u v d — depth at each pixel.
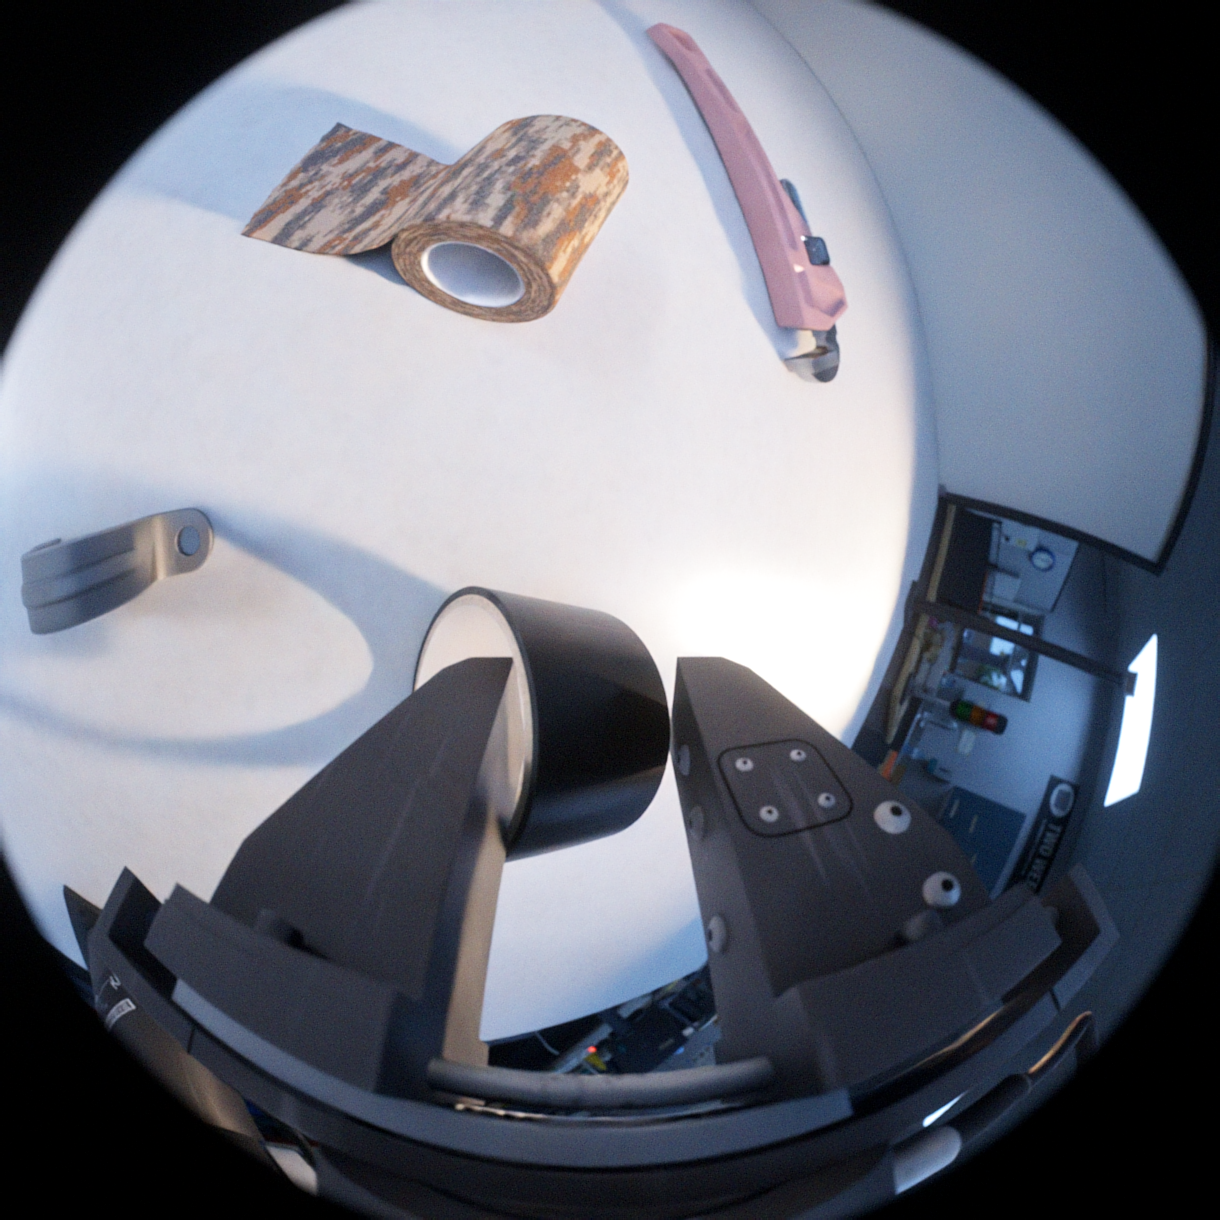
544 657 0.078
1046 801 1.704
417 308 0.084
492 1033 0.200
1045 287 0.217
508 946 0.178
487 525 0.119
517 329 0.105
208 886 0.069
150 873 0.051
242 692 0.080
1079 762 1.624
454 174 0.051
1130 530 0.335
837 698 0.436
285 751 0.091
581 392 0.126
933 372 0.530
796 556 0.257
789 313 0.172
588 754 0.077
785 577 0.253
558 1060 0.790
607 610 0.159
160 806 0.059
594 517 0.144
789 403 0.210
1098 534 0.427
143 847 0.051
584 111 0.078
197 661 0.069
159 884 0.053
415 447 0.098
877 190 0.284
